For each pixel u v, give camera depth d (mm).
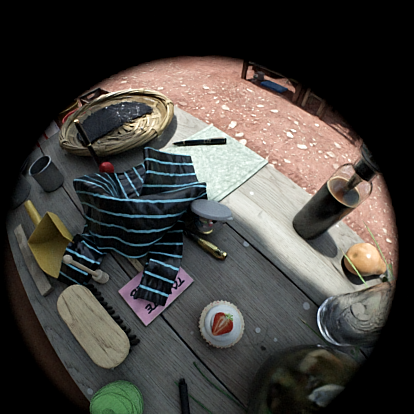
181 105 1739
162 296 292
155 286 293
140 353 268
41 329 329
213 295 306
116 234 289
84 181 290
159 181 335
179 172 379
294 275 324
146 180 311
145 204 261
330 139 1644
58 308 249
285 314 297
